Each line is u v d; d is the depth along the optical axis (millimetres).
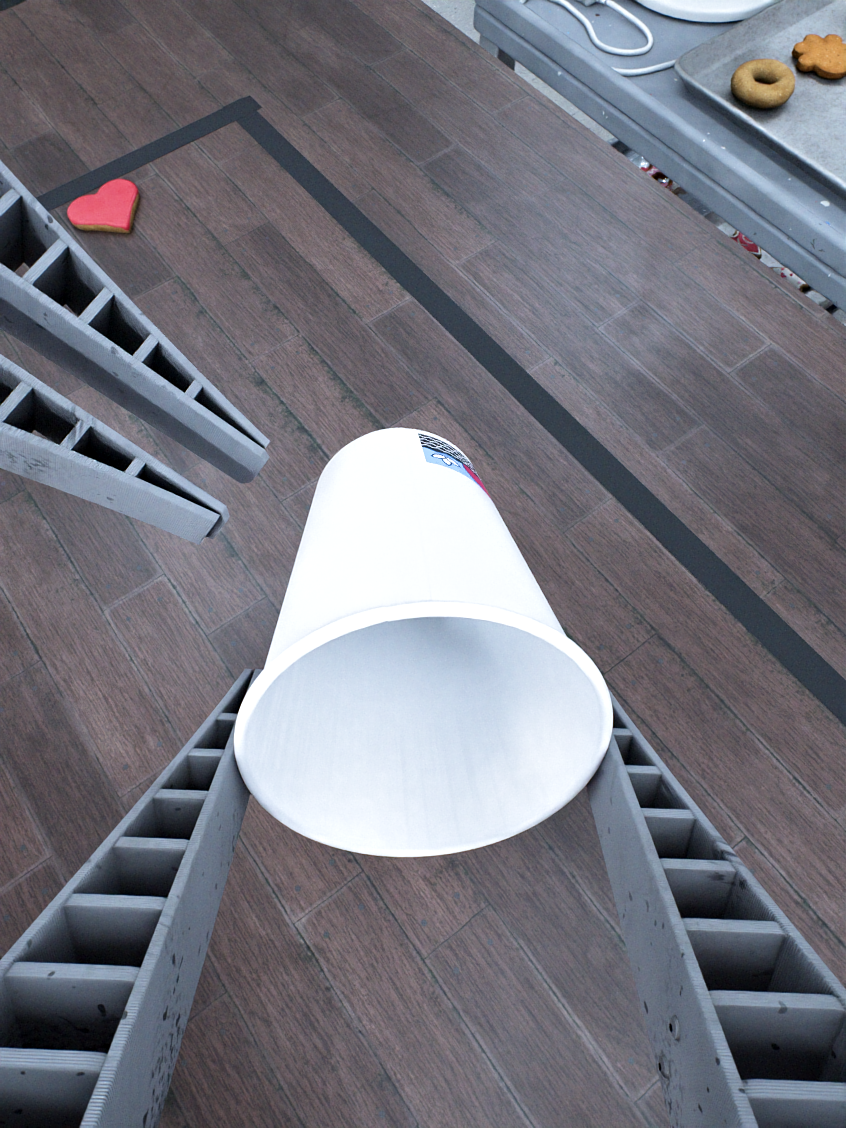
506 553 153
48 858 490
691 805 133
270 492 600
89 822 499
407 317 670
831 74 834
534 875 478
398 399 634
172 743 519
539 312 669
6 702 534
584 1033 442
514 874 479
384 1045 442
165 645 549
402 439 189
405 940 465
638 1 903
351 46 833
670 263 688
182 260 706
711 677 528
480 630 196
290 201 735
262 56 830
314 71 816
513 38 899
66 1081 90
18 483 610
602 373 639
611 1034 442
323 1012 450
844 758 503
